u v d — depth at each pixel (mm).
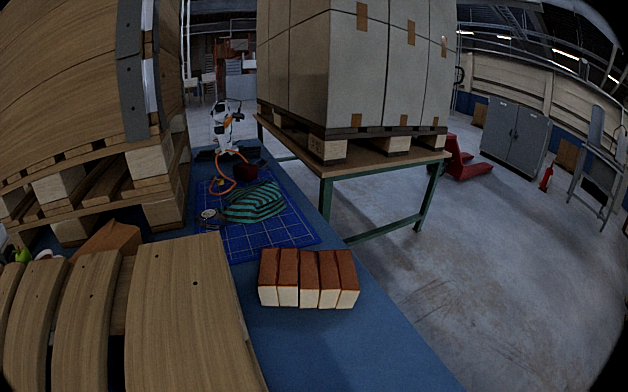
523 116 2035
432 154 1021
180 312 202
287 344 301
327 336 314
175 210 516
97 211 415
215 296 229
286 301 356
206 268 266
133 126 377
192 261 274
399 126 886
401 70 753
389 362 261
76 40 210
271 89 1294
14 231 254
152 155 430
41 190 299
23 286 126
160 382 123
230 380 144
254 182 778
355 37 627
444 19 688
